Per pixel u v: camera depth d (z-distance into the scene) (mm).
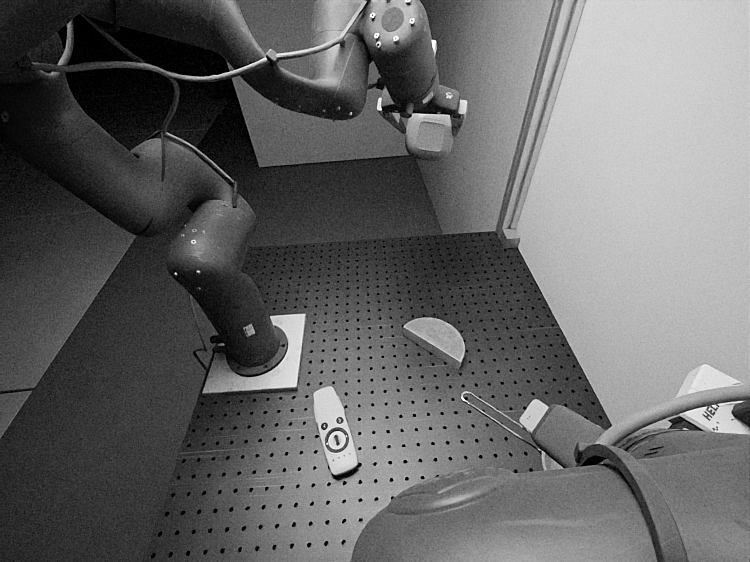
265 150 2806
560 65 648
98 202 412
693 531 66
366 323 765
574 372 659
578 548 69
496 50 1138
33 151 369
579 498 79
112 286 1964
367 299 815
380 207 2413
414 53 388
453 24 1563
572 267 673
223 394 654
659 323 473
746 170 351
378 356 703
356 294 828
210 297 519
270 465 566
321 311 795
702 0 384
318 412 601
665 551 62
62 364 1604
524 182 825
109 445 1331
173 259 466
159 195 439
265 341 645
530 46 925
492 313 769
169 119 458
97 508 1181
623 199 525
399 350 711
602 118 559
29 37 287
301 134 2739
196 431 611
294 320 762
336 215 2367
